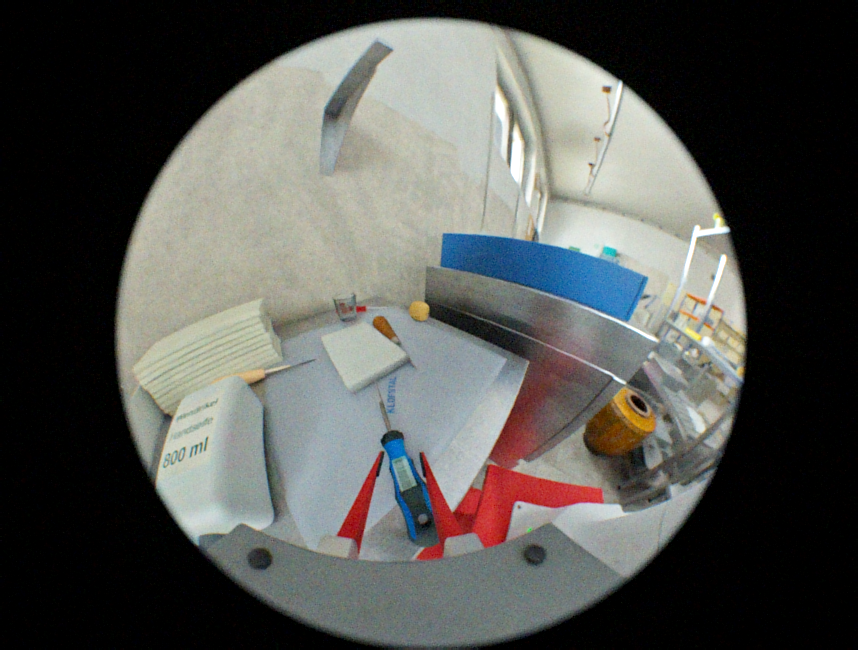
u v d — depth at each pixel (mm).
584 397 266
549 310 274
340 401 166
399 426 149
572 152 1169
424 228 565
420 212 514
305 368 203
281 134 118
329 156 221
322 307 398
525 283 313
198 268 124
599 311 213
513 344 358
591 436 652
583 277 229
